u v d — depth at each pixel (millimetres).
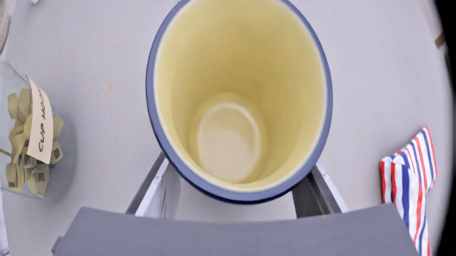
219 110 185
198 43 120
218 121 183
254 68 147
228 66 153
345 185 180
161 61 94
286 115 133
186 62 121
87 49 206
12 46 213
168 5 218
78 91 195
